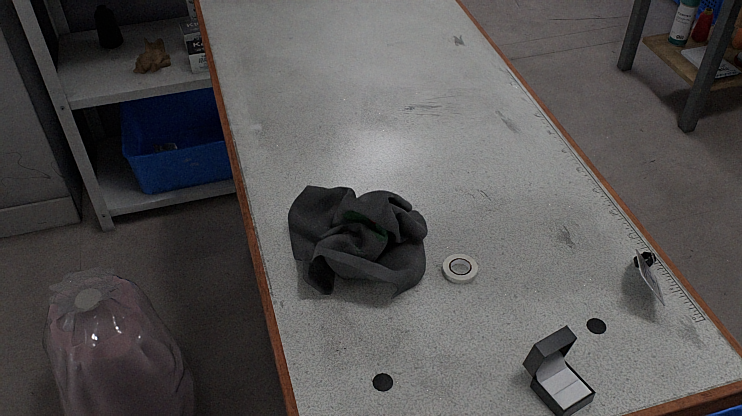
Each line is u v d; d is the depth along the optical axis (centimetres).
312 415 78.7
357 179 107.7
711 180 220.7
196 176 205.3
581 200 103.9
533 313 88.8
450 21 142.7
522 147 113.0
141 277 193.2
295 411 79.1
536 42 281.8
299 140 114.8
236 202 214.8
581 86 259.0
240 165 110.3
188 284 191.3
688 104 233.2
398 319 88.3
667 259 95.3
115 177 211.5
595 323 87.4
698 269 193.9
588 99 253.0
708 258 196.9
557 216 101.5
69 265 196.6
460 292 91.4
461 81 126.9
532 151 112.3
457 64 131.0
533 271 93.9
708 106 249.4
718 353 84.3
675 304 89.7
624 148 232.5
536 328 87.1
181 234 205.1
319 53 134.2
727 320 181.3
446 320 88.1
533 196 104.6
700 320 87.8
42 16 196.1
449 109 120.7
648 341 85.6
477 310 89.2
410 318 88.4
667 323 87.6
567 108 249.1
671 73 264.8
